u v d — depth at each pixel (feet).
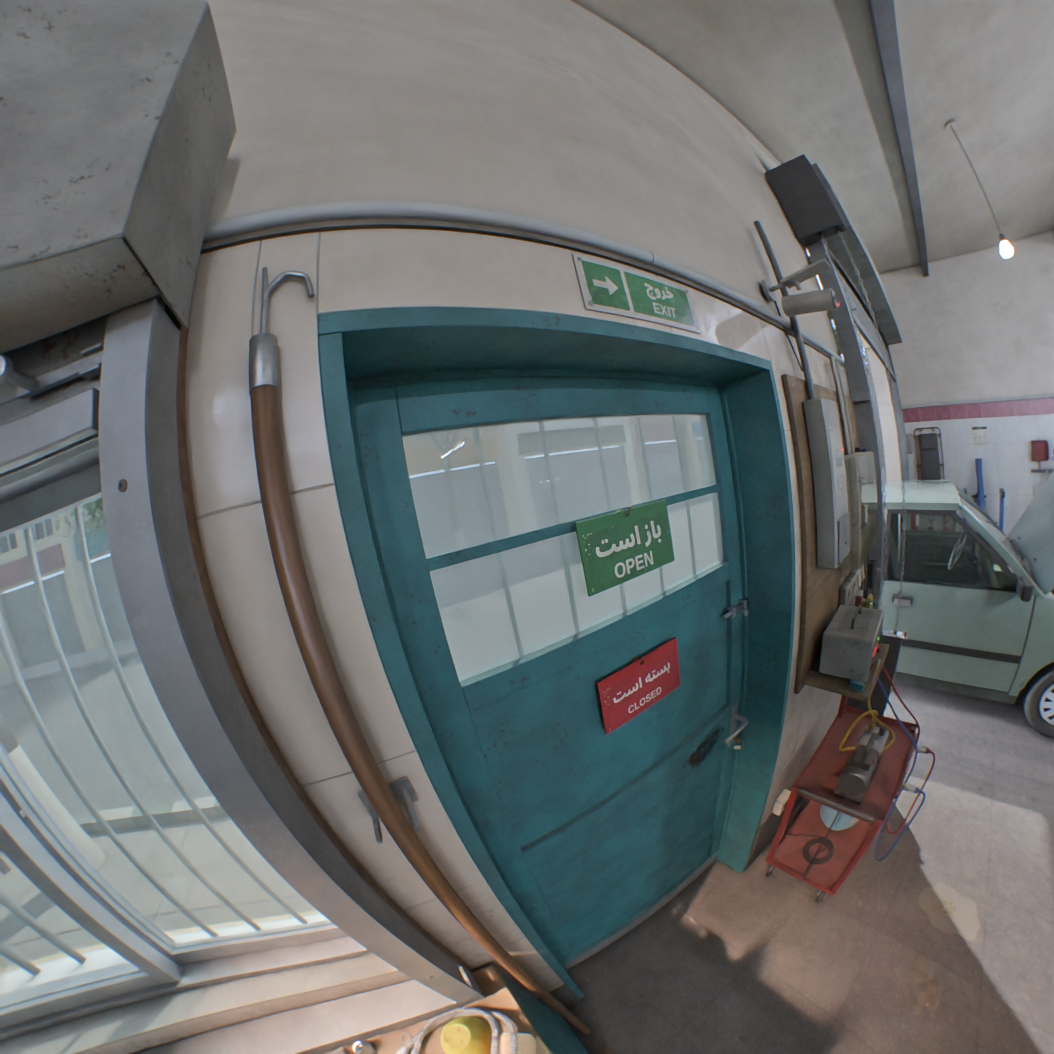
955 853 1.460
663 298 1.673
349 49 0.589
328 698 0.844
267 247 0.751
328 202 0.853
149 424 0.488
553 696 2.085
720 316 1.989
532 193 1.294
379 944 0.704
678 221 1.869
